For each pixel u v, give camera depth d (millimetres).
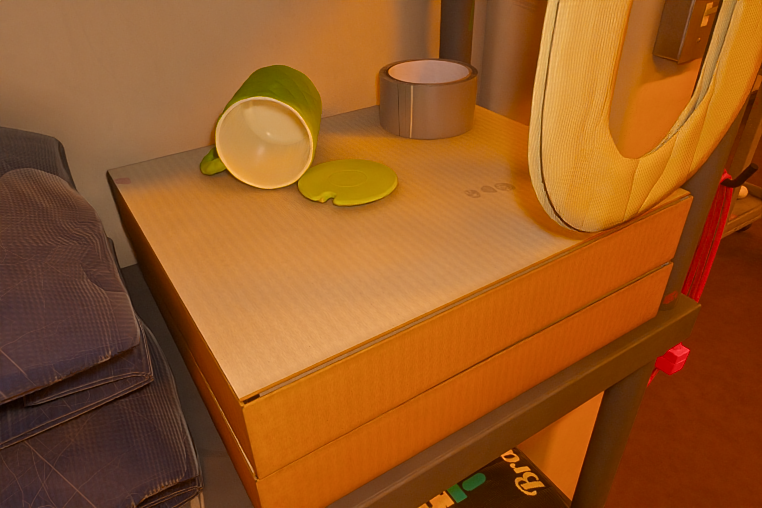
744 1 309
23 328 254
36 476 298
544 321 423
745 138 1963
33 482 296
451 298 356
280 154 534
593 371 482
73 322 269
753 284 2173
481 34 754
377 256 396
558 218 321
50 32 494
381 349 329
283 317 343
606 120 289
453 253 397
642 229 441
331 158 537
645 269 478
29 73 500
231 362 312
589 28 251
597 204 322
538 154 286
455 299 355
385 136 581
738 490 1455
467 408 420
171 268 390
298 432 322
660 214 447
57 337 259
